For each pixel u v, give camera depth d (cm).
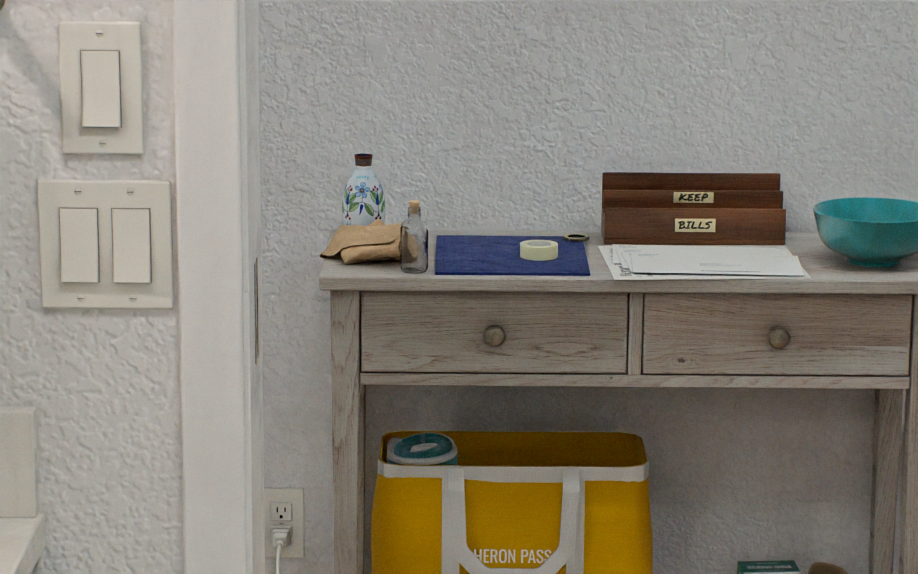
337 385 357.1
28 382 225.0
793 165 382.2
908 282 352.2
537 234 379.8
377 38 377.2
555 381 357.4
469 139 381.0
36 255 222.2
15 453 224.4
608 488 365.8
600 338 355.8
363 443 386.2
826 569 393.7
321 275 351.9
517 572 367.3
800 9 376.5
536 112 380.1
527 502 366.3
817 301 354.6
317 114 380.0
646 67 378.5
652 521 395.8
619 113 380.2
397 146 381.2
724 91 379.4
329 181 382.5
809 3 376.3
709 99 379.7
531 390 390.6
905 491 362.0
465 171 382.2
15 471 224.8
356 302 354.0
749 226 372.4
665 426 392.1
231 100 217.7
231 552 227.6
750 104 379.9
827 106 380.1
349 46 377.5
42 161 220.2
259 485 236.4
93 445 226.5
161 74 218.4
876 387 357.8
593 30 377.1
